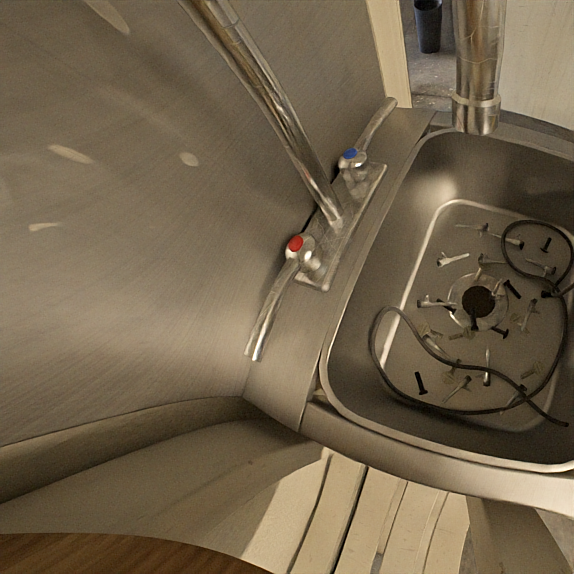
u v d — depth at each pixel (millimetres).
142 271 119
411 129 307
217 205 145
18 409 113
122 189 110
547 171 313
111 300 115
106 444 143
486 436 256
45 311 107
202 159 129
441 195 395
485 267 373
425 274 377
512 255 381
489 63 80
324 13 181
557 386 314
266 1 147
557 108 1044
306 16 169
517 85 1012
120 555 94
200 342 155
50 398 116
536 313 353
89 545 97
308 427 199
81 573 91
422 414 289
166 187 119
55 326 109
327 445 193
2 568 95
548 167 307
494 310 356
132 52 110
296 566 406
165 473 131
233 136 141
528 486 176
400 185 275
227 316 178
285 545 378
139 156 112
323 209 229
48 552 97
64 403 119
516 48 872
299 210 244
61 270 106
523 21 805
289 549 396
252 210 180
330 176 275
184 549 94
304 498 395
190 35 122
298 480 362
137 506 117
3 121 96
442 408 314
